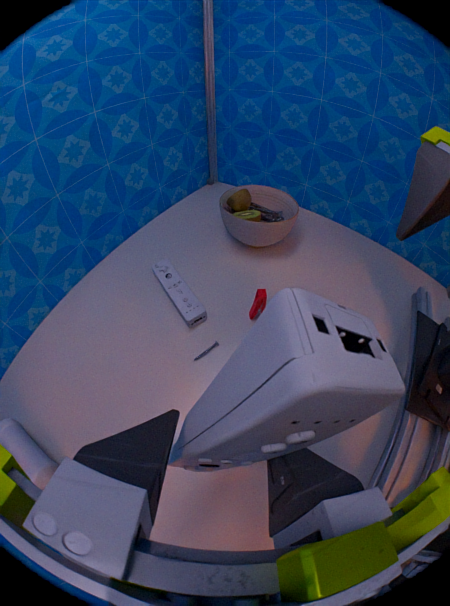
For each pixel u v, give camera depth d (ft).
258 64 0.907
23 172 0.596
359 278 1.319
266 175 1.768
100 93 0.663
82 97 0.593
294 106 1.111
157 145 1.302
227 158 1.835
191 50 0.812
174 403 0.892
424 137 0.179
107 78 0.609
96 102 0.692
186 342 1.073
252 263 1.387
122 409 0.858
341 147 1.179
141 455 0.173
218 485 0.670
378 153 1.025
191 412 0.284
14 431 0.537
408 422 0.638
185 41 0.700
